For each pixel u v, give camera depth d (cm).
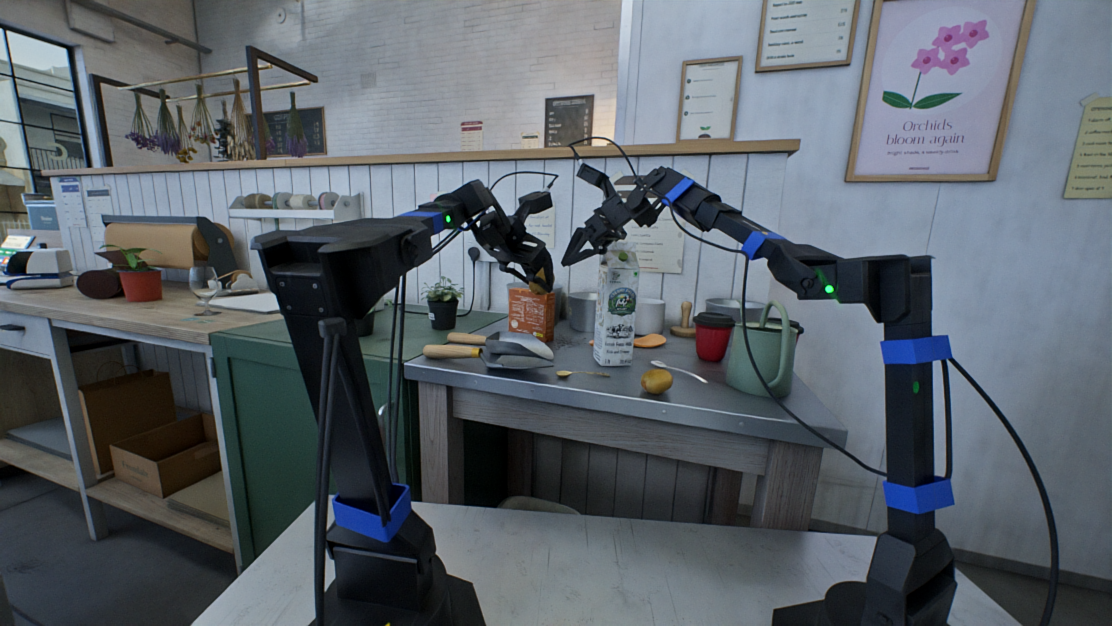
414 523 36.8
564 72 416.6
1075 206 120.1
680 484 128.8
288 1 508.0
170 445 158.9
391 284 28.5
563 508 107.6
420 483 91.3
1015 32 117.1
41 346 131.1
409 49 467.0
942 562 34.9
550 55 418.1
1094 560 133.4
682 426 69.3
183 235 154.9
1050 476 133.4
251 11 529.1
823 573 53.3
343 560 37.7
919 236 133.6
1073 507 132.8
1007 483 137.6
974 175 125.1
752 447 66.2
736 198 109.5
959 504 143.3
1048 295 125.7
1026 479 135.7
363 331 99.6
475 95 451.4
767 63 138.0
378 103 492.3
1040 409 131.2
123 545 140.5
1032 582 137.2
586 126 418.2
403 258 30.4
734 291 113.7
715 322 85.0
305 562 52.3
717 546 57.5
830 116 135.7
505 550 55.6
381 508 32.0
